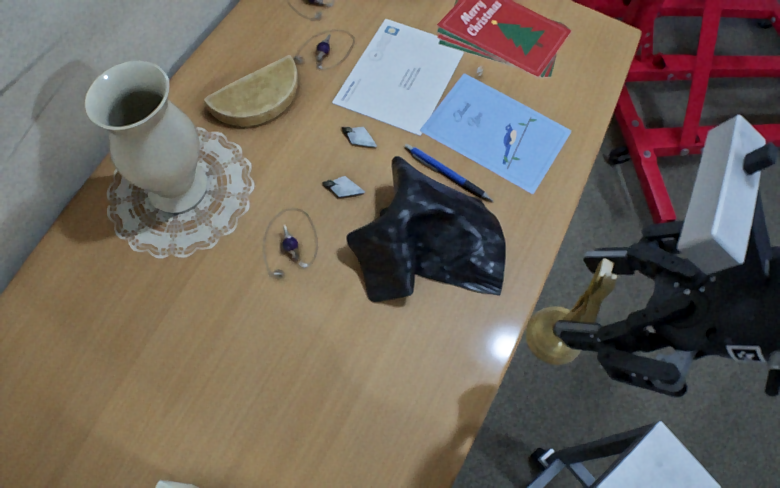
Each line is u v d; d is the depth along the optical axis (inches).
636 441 31.03
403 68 33.33
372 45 34.04
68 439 24.59
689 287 14.75
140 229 28.91
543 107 32.45
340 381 26.03
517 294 27.84
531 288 27.97
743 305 12.56
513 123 31.86
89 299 27.37
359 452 24.76
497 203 29.85
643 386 14.57
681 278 15.06
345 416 25.40
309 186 30.08
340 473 24.38
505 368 26.39
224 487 24.01
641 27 59.20
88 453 24.38
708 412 54.43
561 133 31.66
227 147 31.01
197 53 33.76
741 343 12.80
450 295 27.78
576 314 18.13
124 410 25.24
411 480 24.30
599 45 34.61
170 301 27.43
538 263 28.51
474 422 25.35
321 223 29.23
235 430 25.04
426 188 26.67
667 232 16.40
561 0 36.18
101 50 27.87
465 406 25.64
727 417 54.18
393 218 25.95
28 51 23.57
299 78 32.99
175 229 28.92
